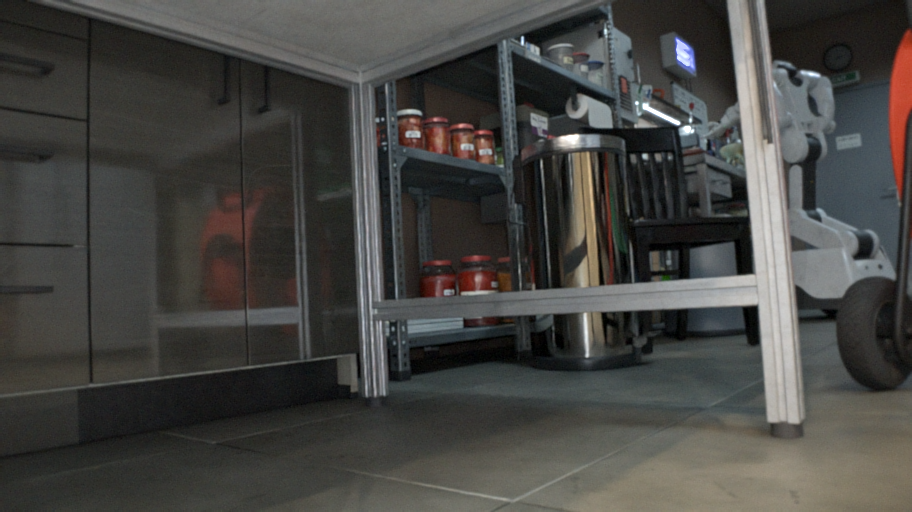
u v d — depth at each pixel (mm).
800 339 2292
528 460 820
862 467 677
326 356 1404
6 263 950
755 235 869
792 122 3610
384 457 882
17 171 973
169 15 1059
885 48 5906
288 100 1388
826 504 573
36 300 978
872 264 3258
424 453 893
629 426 990
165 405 1185
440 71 2530
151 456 952
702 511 585
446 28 1224
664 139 2618
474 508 639
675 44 4727
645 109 4239
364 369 1356
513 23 1133
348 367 1484
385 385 1359
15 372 945
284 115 1377
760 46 641
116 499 725
